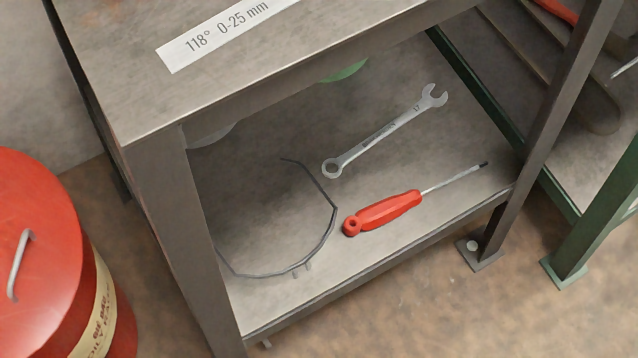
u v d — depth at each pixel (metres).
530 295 1.371
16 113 1.216
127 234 1.366
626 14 1.441
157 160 0.557
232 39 0.569
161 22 0.571
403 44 1.247
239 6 0.581
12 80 1.156
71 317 0.937
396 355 1.301
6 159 0.991
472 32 1.392
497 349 1.318
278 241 1.072
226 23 0.573
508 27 1.404
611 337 1.341
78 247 0.946
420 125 1.178
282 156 1.136
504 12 1.420
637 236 1.441
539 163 1.111
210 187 1.103
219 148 1.134
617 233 1.442
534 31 1.404
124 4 0.577
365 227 1.072
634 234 1.443
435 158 1.154
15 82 1.163
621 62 1.382
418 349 1.309
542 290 1.377
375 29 0.598
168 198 0.607
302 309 1.036
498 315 1.349
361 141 1.158
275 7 0.583
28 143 1.289
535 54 1.380
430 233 1.102
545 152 1.086
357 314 1.332
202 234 0.688
